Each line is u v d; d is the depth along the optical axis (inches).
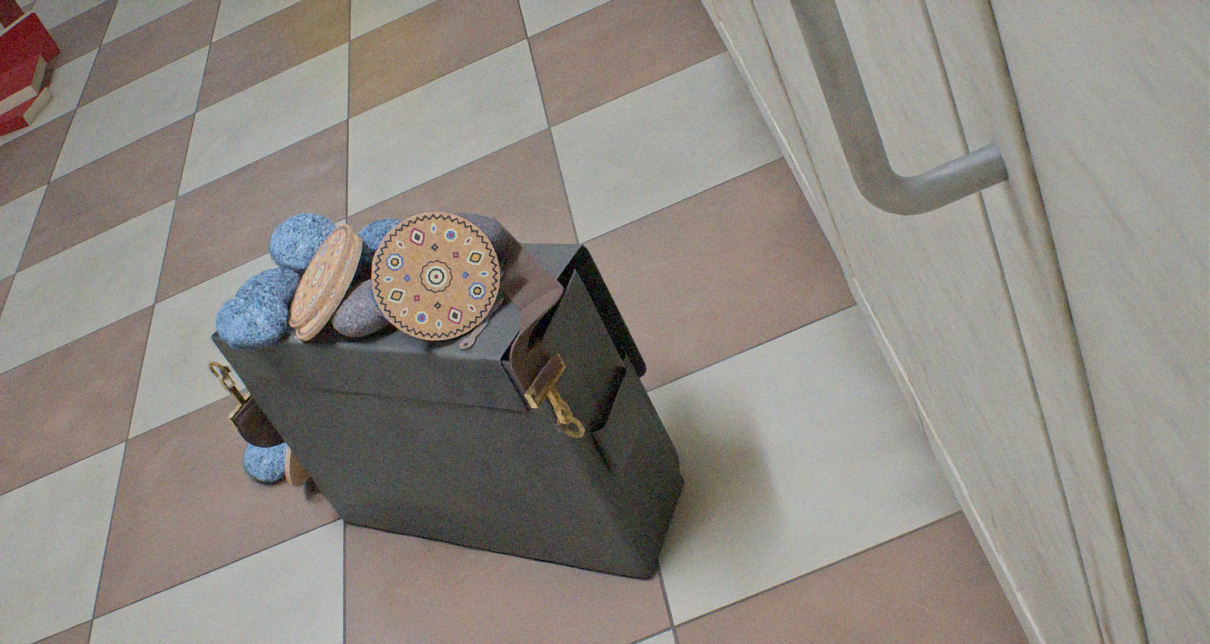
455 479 49.43
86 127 104.73
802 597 45.16
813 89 31.51
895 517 46.19
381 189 77.96
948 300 23.73
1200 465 11.72
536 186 71.61
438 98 84.03
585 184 69.90
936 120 16.93
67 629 58.69
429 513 52.33
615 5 84.38
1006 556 31.83
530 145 75.14
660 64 76.45
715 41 76.04
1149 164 9.81
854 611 43.93
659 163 68.72
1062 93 11.31
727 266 60.24
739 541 48.07
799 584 45.62
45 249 90.27
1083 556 19.48
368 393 48.05
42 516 66.16
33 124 110.35
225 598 56.27
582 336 45.48
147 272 81.65
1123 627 18.43
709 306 58.63
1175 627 15.54
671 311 59.37
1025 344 17.24
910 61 16.98
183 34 112.17
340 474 53.70
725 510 49.44
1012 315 17.49
